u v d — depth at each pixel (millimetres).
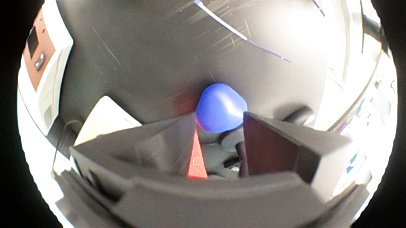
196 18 104
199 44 123
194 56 131
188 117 76
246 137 78
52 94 73
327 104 564
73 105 138
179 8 95
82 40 82
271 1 92
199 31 113
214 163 322
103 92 138
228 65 142
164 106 170
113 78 129
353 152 298
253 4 96
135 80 137
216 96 127
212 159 301
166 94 158
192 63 136
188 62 134
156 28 104
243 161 171
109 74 124
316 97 207
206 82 154
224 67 144
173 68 136
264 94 179
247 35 120
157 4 88
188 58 131
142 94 152
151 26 102
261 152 50
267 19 108
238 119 138
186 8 96
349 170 262
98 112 114
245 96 176
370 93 358
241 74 152
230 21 109
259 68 149
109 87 136
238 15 105
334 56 697
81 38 80
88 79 119
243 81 159
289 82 170
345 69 148
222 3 96
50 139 87
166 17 99
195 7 96
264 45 129
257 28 115
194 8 97
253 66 146
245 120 83
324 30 108
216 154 284
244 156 197
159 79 142
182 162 62
